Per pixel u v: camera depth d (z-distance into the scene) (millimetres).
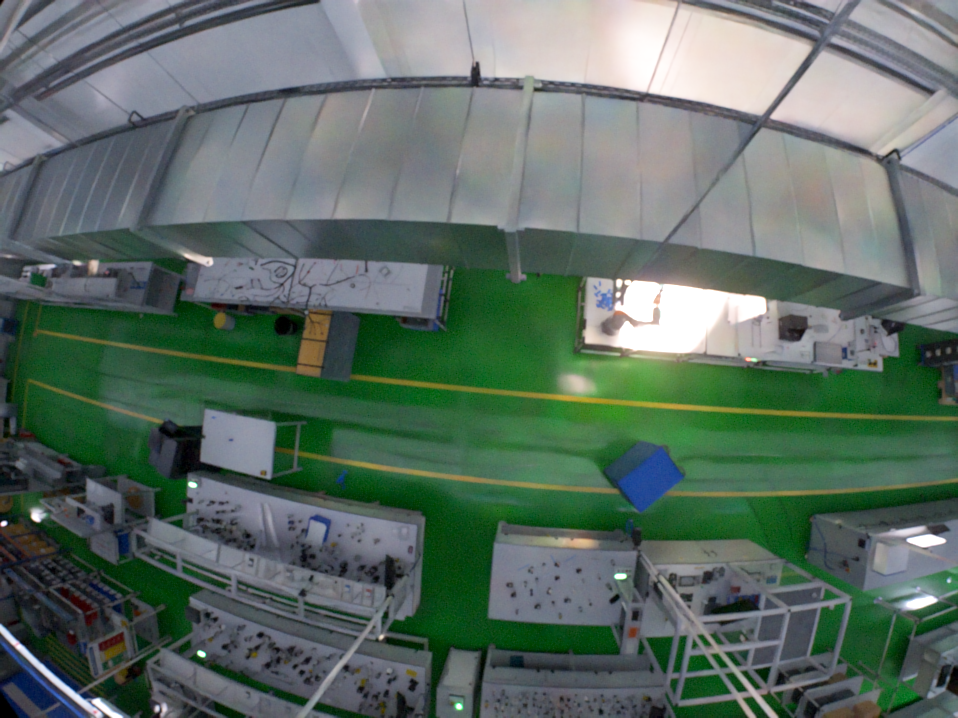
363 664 3808
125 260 5600
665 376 5300
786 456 5114
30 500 4727
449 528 4960
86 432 5044
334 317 4651
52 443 4974
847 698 3231
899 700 4245
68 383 5189
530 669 4145
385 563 3842
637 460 4393
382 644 4136
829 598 4726
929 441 5116
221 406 5184
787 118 3508
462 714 3630
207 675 2948
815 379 5298
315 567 4007
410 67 3480
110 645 3199
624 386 5277
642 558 4086
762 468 5090
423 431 5167
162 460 3931
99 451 4997
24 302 5482
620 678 3988
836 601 2708
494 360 5325
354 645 2239
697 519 4982
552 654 4522
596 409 5226
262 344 5344
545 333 5388
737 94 3364
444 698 3667
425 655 4070
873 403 5234
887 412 5209
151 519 3239
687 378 5297
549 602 4001
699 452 5133
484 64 3438
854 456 5100
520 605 3993
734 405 5237
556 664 4463
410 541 4086
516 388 5267
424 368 5303
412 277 4552
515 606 3991
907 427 5163
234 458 4280
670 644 4676
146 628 4219
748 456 5120
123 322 5397
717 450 5136
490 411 5216
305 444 5117
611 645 4686
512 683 3830
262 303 4500
